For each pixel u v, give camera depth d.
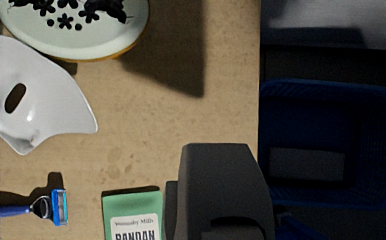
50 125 0.634
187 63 0.670
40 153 0.653
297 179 1.516
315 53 1.562
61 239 0.651
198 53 0.671
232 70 0.673
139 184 0.660
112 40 0.546
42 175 0.652
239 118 0.671
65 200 0.638
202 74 0.670
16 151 0.627
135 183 0.659
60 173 0.654
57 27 0.542
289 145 1.542
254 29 0.677
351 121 1.557
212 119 0.669
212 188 0.481
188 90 0.668
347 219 1.548
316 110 1.551
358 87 1.330
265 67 1.550
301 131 1.546
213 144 0.508
